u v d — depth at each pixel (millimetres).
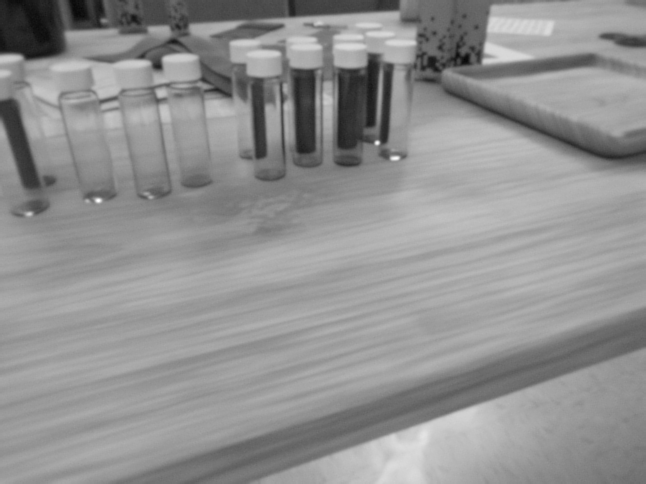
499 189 322
